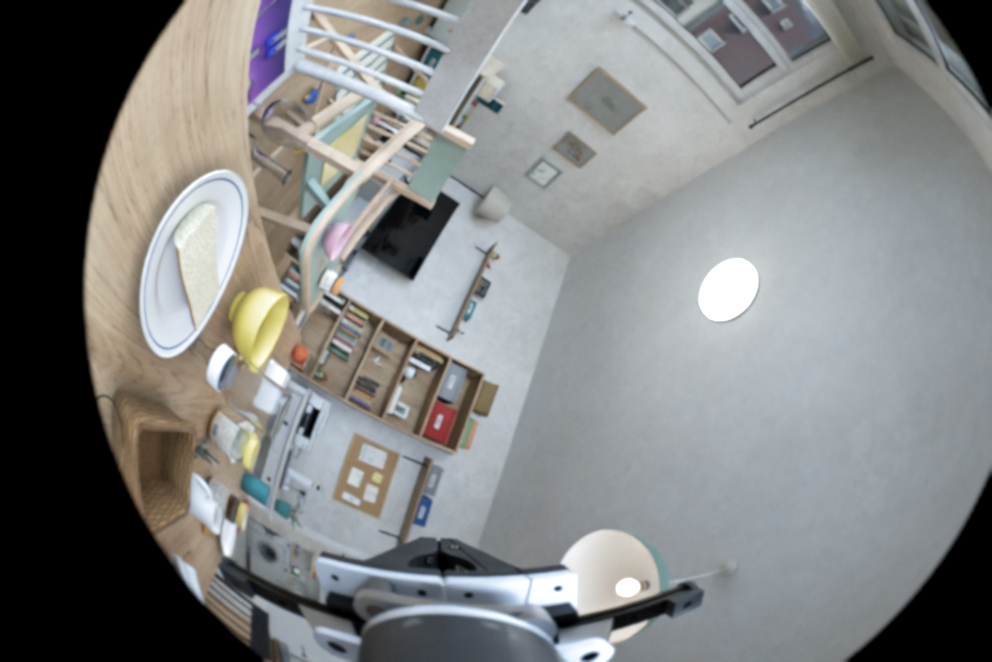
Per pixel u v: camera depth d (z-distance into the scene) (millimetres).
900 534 340
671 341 2092
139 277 87
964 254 517
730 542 1028
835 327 1177
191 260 158
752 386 1440
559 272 4007
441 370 2661
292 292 2068
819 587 514
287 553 2622
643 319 2442
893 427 690
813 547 694
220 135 151
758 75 1814
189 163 122
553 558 1733
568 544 1732
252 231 318
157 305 122
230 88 125
